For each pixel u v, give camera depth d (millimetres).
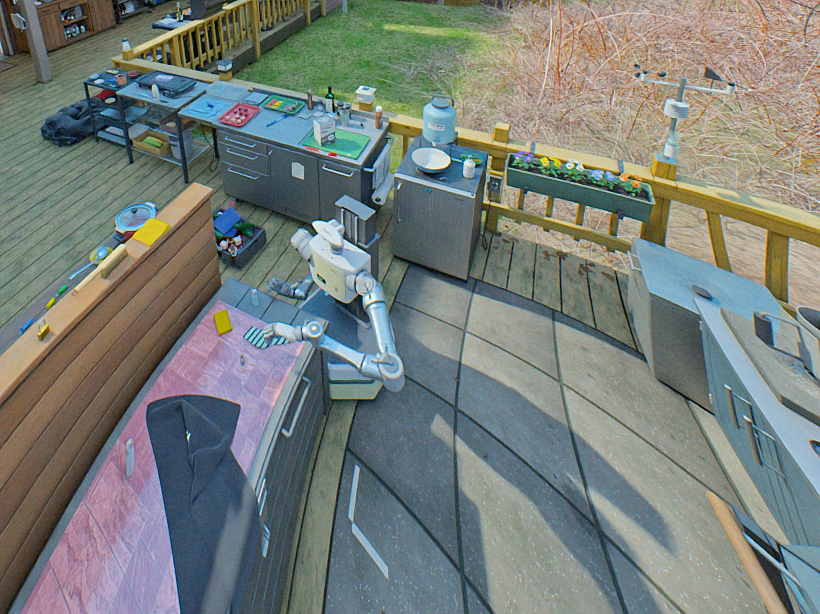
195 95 4474
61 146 5266
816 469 2146
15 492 1906
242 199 4100
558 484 2509
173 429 2099
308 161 3567
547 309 3139
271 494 2102
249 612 1996
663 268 2842
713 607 2404
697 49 7471
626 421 2714
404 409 2654
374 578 2294
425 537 2359
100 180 4656
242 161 3923
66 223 4109
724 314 2469
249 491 1939
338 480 2453
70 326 1924
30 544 2021
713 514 2562
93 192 4490
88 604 1863
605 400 2763
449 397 2702
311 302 2984
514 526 2407
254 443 2042
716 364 2526
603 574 2380
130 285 2221
